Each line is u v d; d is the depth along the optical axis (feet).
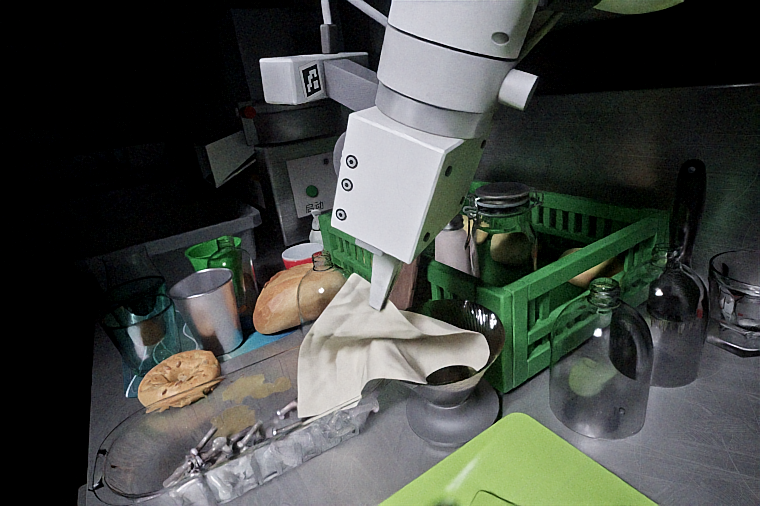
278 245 3.089
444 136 0.755
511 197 1.542
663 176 1.786
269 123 2.713
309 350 1.301
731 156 1.568
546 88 12.433
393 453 1.224
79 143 8.018
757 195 1.538
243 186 3.362
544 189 2.318
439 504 1.040
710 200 1.668
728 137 1.558
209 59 8.835
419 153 0.715
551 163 2.230
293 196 2.805
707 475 1.044
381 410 1.392
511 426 1.180
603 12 1.529
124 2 7.855
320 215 2.251
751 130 1.496
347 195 0.824
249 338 1.914
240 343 1.854
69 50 7.158
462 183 0.935
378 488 1.124
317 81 0.851
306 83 0.822
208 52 8.792
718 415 1.207
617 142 1.906
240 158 2.756
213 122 9.196
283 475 1.200
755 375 1.331
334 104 2.914
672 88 1.663
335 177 2.936
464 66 0.678
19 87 7.366
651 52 9.868
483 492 0.964
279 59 0.787
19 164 7.569
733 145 1.553
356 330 1.185
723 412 1.214
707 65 9.055
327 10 0.893
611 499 0.951
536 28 1.829
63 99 7.729
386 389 1.485
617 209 1.814
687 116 1.647
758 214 1.552
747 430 1.149
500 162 2.527
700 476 1.044
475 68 0.683
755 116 1.475
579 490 0.980
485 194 1.582
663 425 1.198
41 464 4.905
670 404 1.265
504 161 2.498
